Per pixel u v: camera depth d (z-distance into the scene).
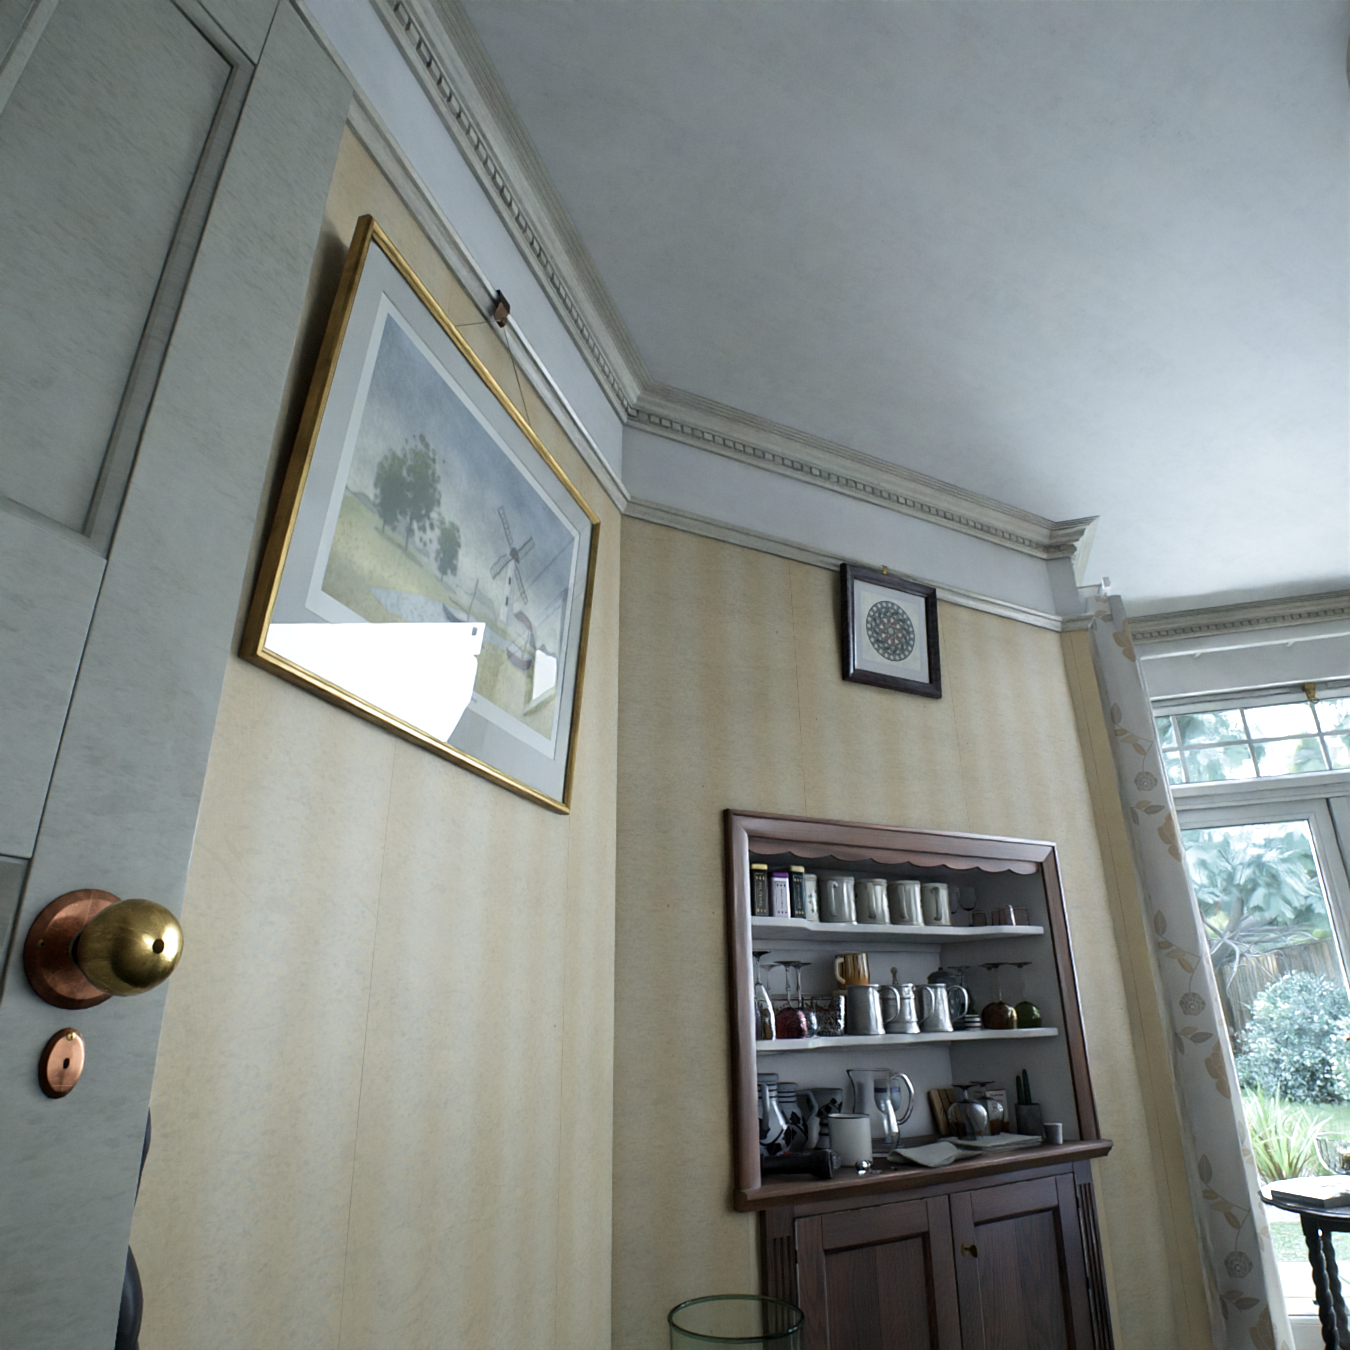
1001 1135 2.080
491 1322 1.096
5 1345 0.395
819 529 2.341
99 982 0.432
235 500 0.624
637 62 1.376
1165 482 2.525
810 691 2.129
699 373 2.084
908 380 2.112
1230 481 2.518
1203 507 2.653
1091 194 1.610
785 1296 1.569
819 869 2.376
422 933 1.073
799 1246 1.616
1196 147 1.509
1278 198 1.604
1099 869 2.417
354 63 1.147
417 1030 1.036
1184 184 1.583
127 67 0.596
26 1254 0.413
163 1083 0.691
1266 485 2.537
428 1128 1.029
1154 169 1.555
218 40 0.675
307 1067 0.851
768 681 2.077
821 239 1.716
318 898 0.901
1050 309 1.890
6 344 0.492
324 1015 0.886
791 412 2.225
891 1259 1.707
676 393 2.141
